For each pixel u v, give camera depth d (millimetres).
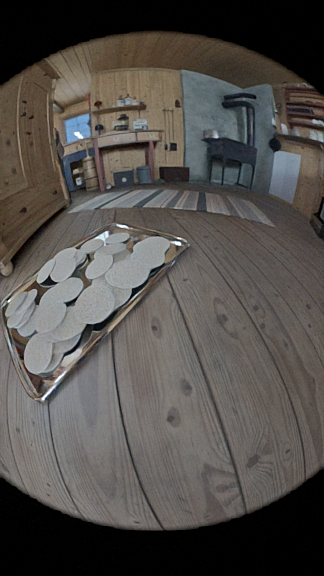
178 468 82
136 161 1668
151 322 274
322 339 178
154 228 568
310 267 370
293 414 97
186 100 924
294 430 70
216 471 65
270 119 686
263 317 258
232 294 311
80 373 199
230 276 353
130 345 241
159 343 243
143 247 435
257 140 1192
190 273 368
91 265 398
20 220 486
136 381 195
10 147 235
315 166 596
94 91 618
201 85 655
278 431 86
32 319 263
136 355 228
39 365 183
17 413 105
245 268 374
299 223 779
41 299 313
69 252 431
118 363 217
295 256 421
